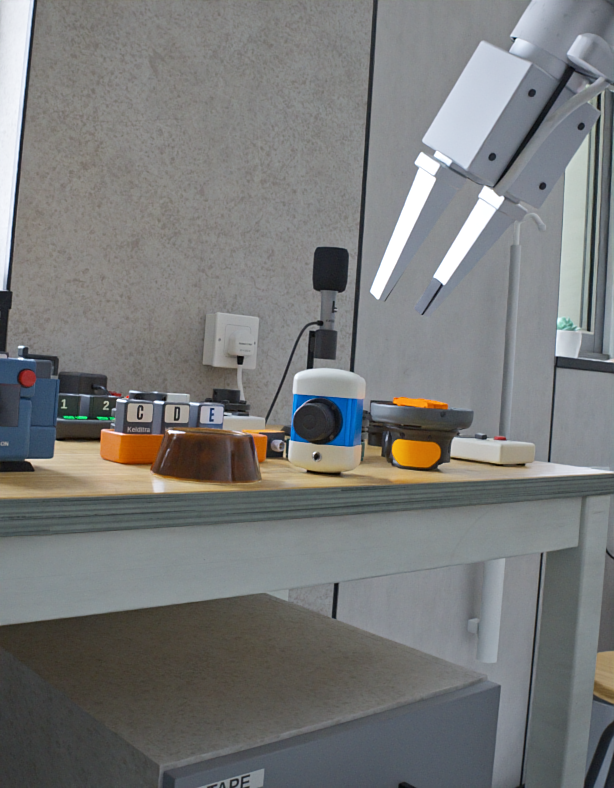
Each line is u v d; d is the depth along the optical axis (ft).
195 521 2.010
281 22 4.744
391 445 2.880
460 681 3.095
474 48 5.808
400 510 2.449
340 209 5.054
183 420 2.579
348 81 5.072
